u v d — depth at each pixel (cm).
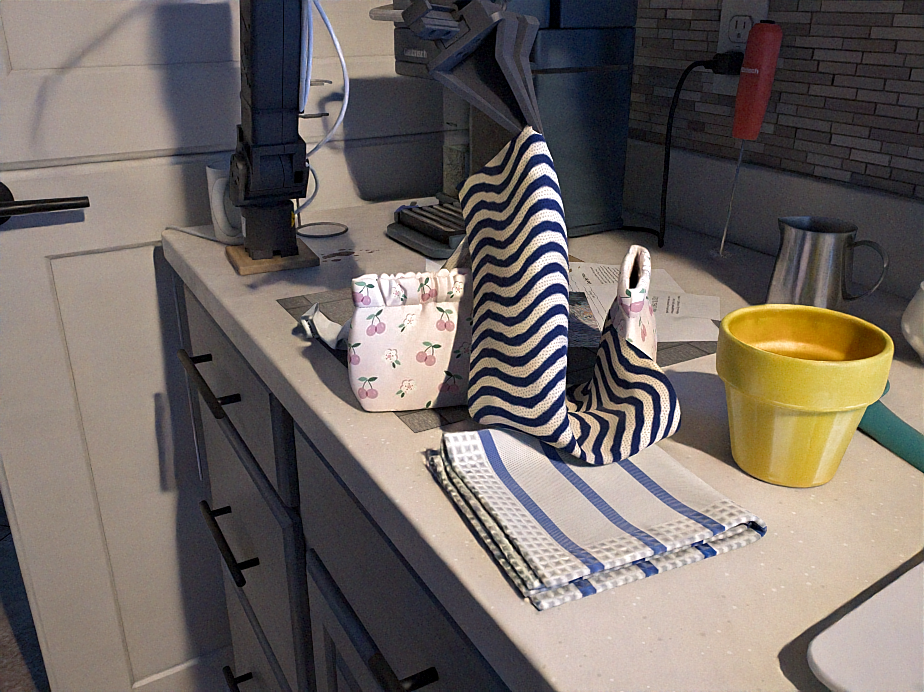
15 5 100.3
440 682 54.7
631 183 120.2
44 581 125.6
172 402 127.7
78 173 109.4
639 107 117.9
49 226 109.6
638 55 116.3
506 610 42.8
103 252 115.1
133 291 119.0
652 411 55.1
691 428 60.8
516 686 41.7
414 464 56.1
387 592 60.8
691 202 110.5
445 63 53.1
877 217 87.4
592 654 40.0
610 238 108.2
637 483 52.4
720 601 43.5
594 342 75.3
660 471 53.1
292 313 82.4
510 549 45.7
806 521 50.1
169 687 143.9
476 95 54.7
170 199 116.6
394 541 53.5
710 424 61.4
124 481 127.9
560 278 54.3
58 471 121.1
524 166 54.7
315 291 88.8
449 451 53.4
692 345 74.9
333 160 127.4
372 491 55.4
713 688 38.0
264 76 83.7
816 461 52.0
